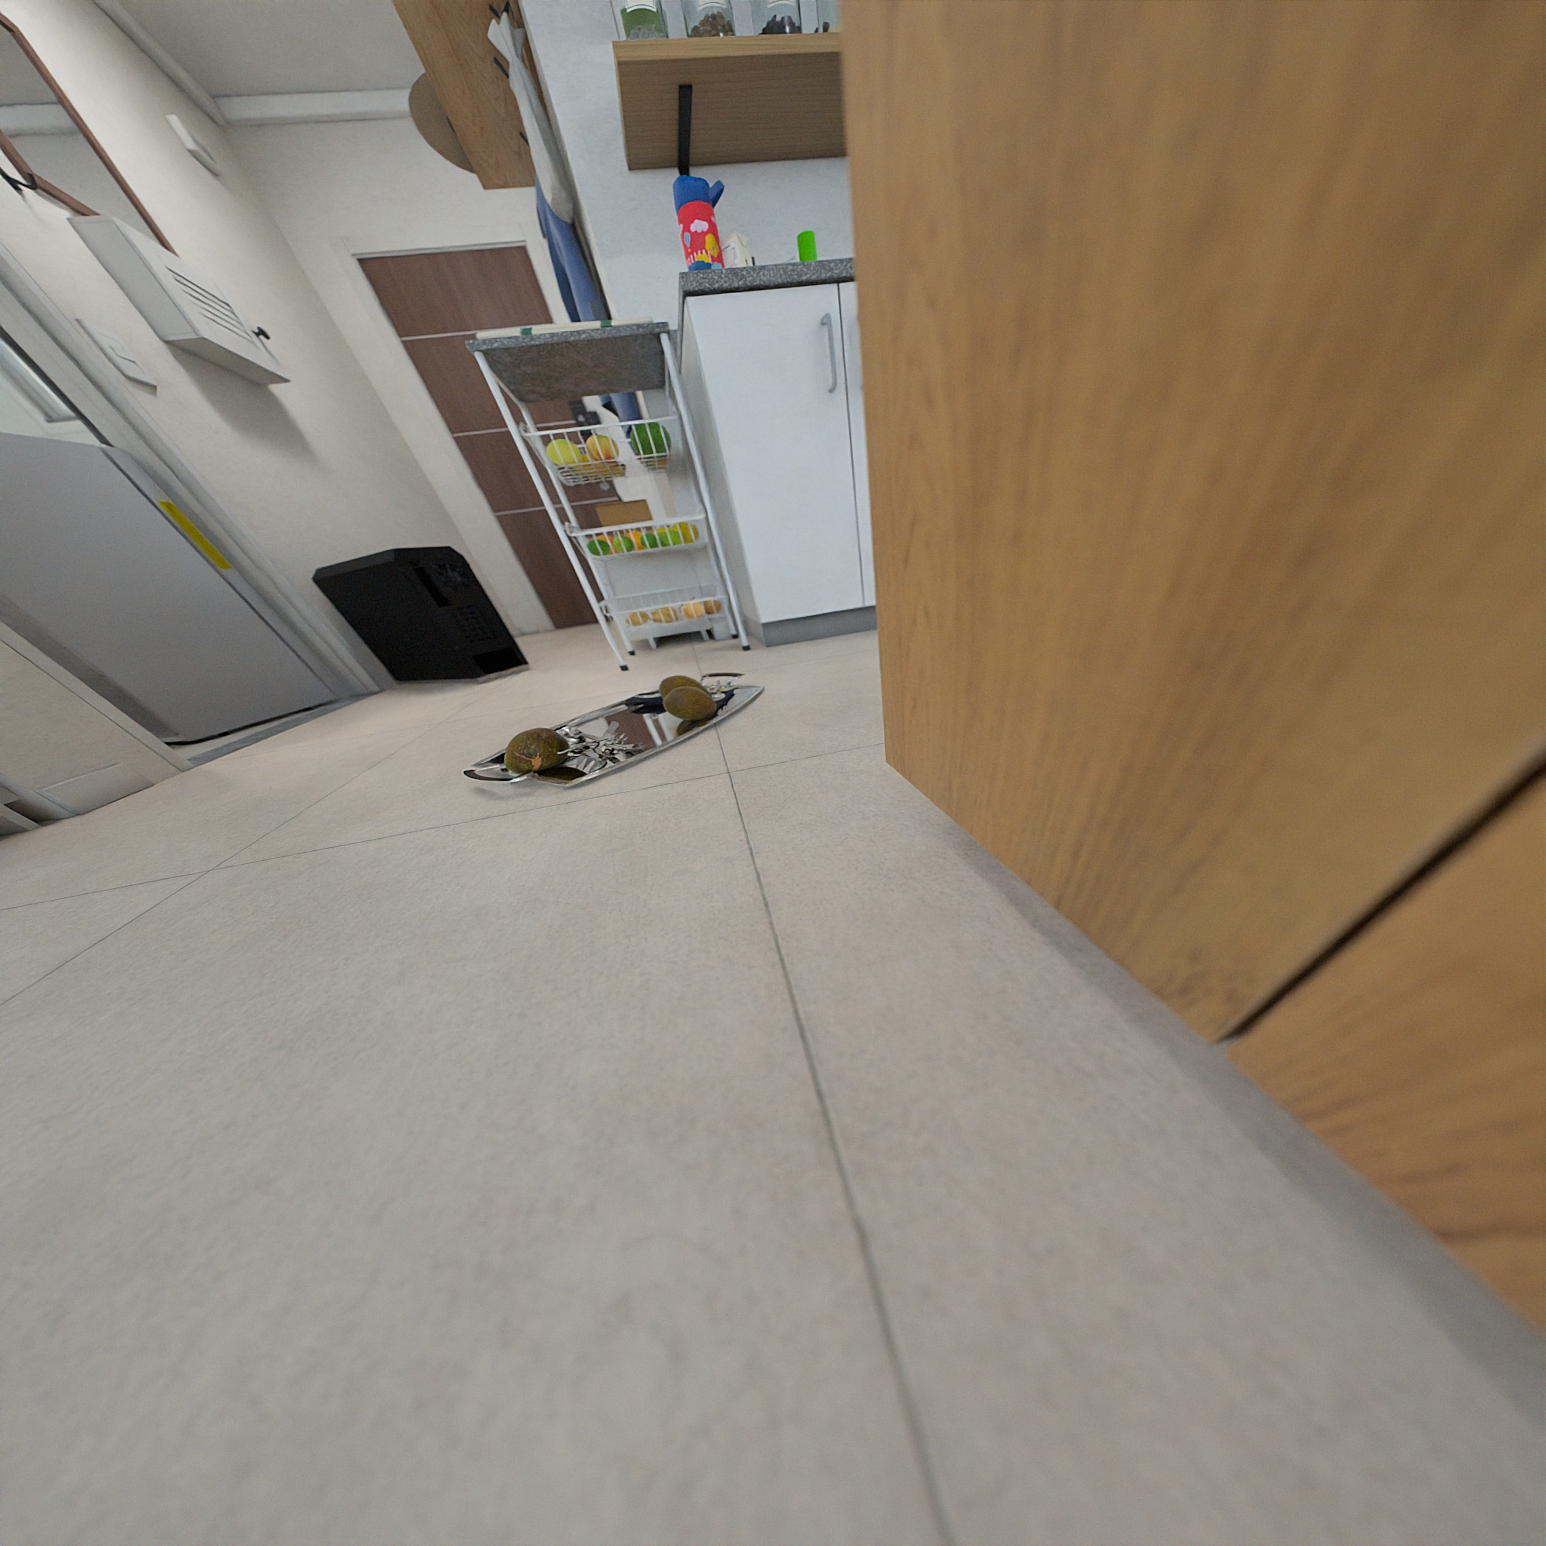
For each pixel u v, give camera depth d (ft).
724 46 2.546
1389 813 0.316
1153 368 0.364
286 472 4.890
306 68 5.366
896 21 0.488
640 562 4.860
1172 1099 0.649
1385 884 0.332
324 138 5.884
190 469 3.848
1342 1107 0.410
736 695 2.896
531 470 3.306
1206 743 0.421
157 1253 0.644
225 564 4.157
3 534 3.080
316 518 5.100
